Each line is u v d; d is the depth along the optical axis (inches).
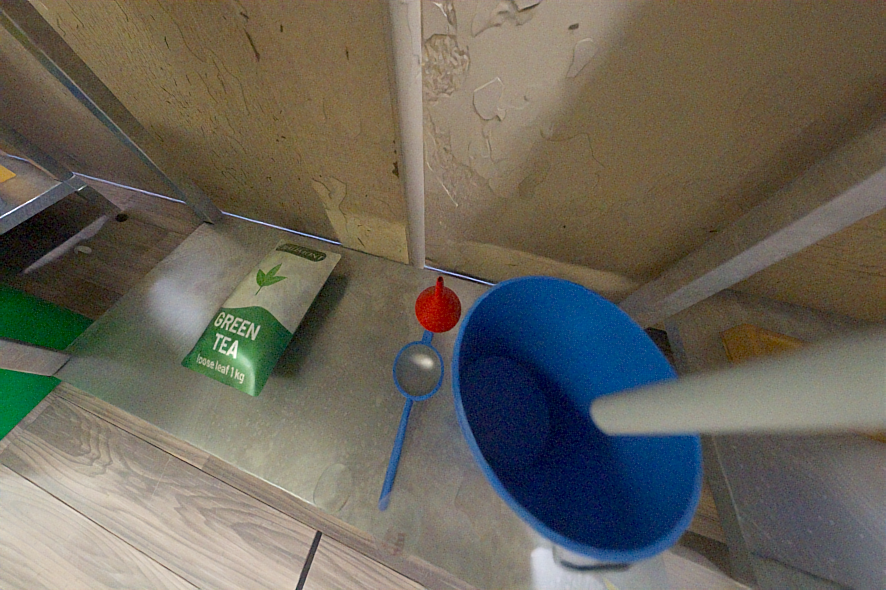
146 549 16.98
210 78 19.00
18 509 18.18
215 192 32.38
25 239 33.44
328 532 17.39
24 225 34.97
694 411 3.72
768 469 12.13
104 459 19.81
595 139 14.14
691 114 12.05
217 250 23.18
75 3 17.72
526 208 19.19
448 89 14.50
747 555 10.60
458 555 12.08
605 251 20.06
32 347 15.85
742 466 12.20
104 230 34.29
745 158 12.71
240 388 14.60
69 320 22.73
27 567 16.56
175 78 20.04
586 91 12.61
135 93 22.86
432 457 14.26
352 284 20.95
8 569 16.51
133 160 32.57
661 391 4.29
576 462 11.30
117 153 32.46
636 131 13.26
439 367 17.08
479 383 16.37
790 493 11.62
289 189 26.74
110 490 18.74
